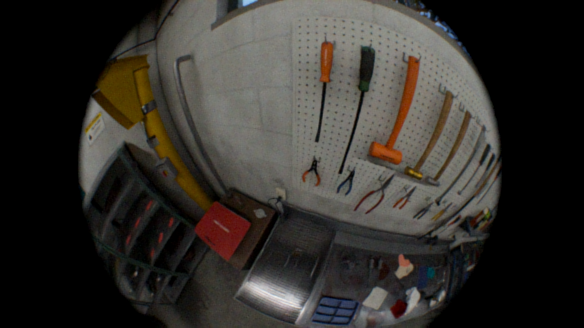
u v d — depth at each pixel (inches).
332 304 17.41
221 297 32.83
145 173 27.63
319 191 25.67
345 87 11.22
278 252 33.65
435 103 5.82
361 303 15.48
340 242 32.59
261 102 18.03
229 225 31.89
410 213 17.87
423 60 3.68
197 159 50.68
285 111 17.65
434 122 7.19
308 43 8.97
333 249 30.67
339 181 21.38
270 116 19.30
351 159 17.35
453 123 4.85
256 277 26.90
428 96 6.05
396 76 7.28
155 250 20.77
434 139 7.02
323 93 10.98
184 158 50.55
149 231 25.49
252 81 15.80
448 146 6.92
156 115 22.04
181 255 33.36
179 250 34.90
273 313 16.21
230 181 46.78
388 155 11.26
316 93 13.19
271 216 39.62
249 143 26.04
